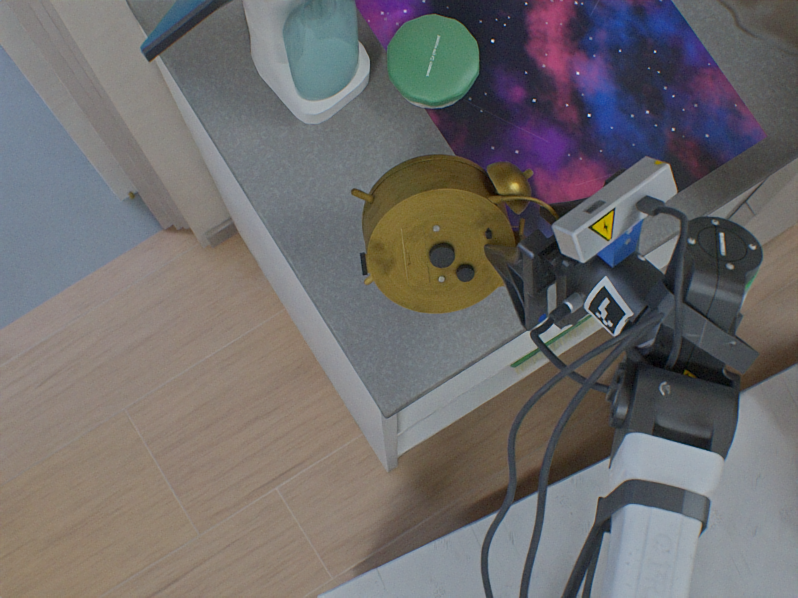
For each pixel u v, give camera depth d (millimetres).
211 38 1229
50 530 2053
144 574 2040
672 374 889
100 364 2101
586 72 1220
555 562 1206
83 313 2116
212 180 1870
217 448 2076
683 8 1233
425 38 1186
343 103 1206
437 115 1213
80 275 2128
